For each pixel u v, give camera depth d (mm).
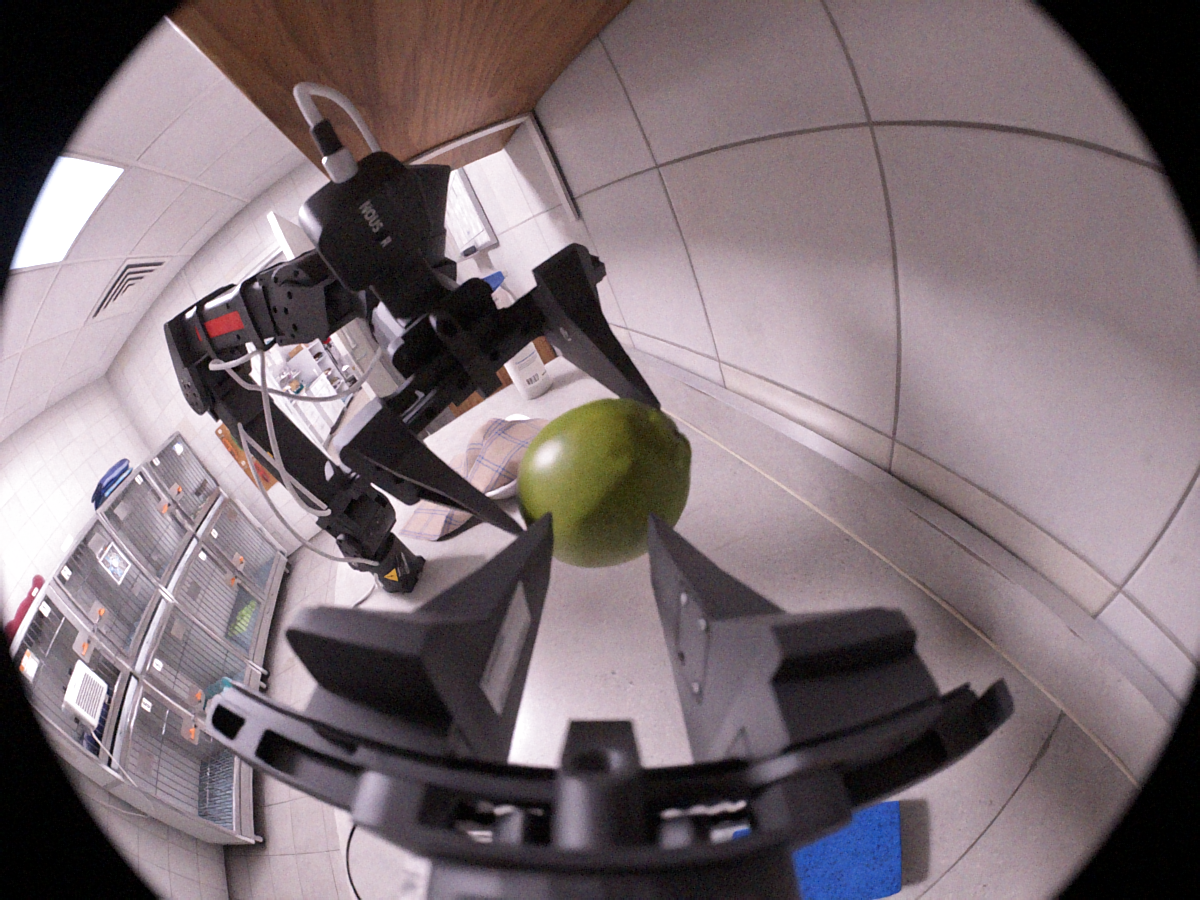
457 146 352
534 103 321
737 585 81
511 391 800
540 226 589
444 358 164
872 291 179
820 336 241
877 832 106
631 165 294
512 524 133
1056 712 92
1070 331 75
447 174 166
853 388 238
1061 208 50
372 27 76
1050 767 68
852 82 97
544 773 50
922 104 77
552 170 402
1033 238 72
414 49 117
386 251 131
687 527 372
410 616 56
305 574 2363
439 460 140
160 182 543
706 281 321
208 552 1580
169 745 728
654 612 314
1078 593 97
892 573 248
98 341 842
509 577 84
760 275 258
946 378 161
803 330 253
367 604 449
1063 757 64
